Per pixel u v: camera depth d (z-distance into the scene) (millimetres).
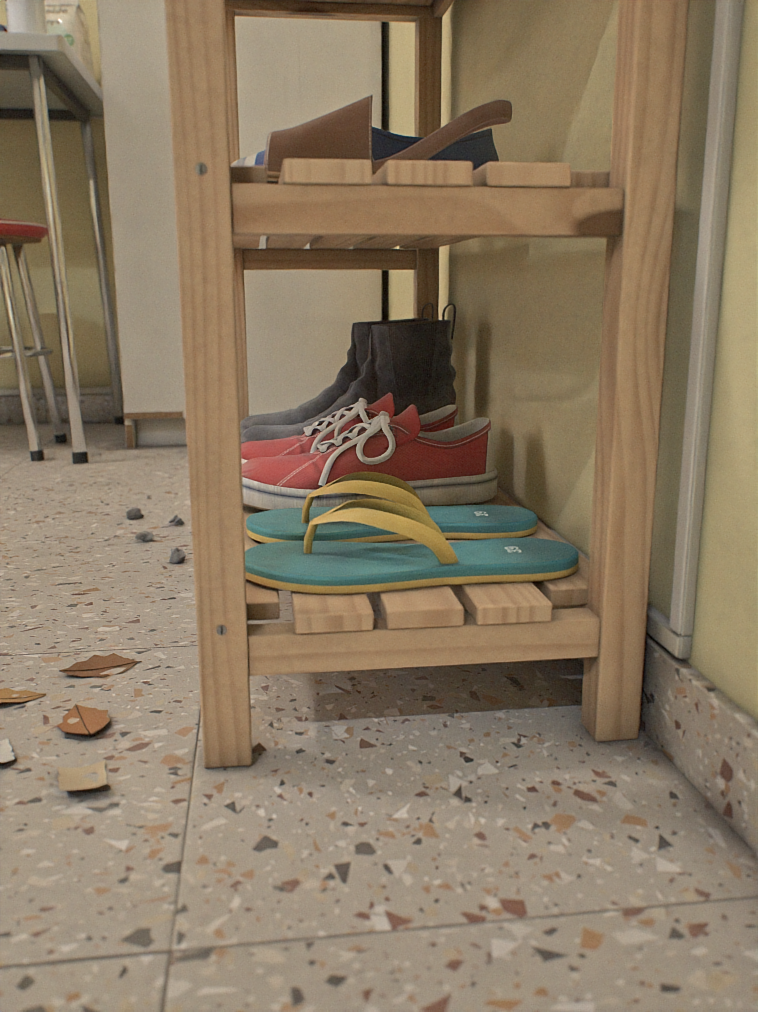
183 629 862
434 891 481
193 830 537
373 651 606
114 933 450
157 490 1482
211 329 542
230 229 531
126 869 501
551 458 875
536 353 910
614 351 583
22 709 696
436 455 875
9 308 1706
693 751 580
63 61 1626
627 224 560
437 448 873
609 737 640
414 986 415
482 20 1074
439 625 606
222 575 577
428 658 613
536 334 908
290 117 1767
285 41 1735
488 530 768
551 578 660
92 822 546
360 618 598
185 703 705
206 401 551
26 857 512
